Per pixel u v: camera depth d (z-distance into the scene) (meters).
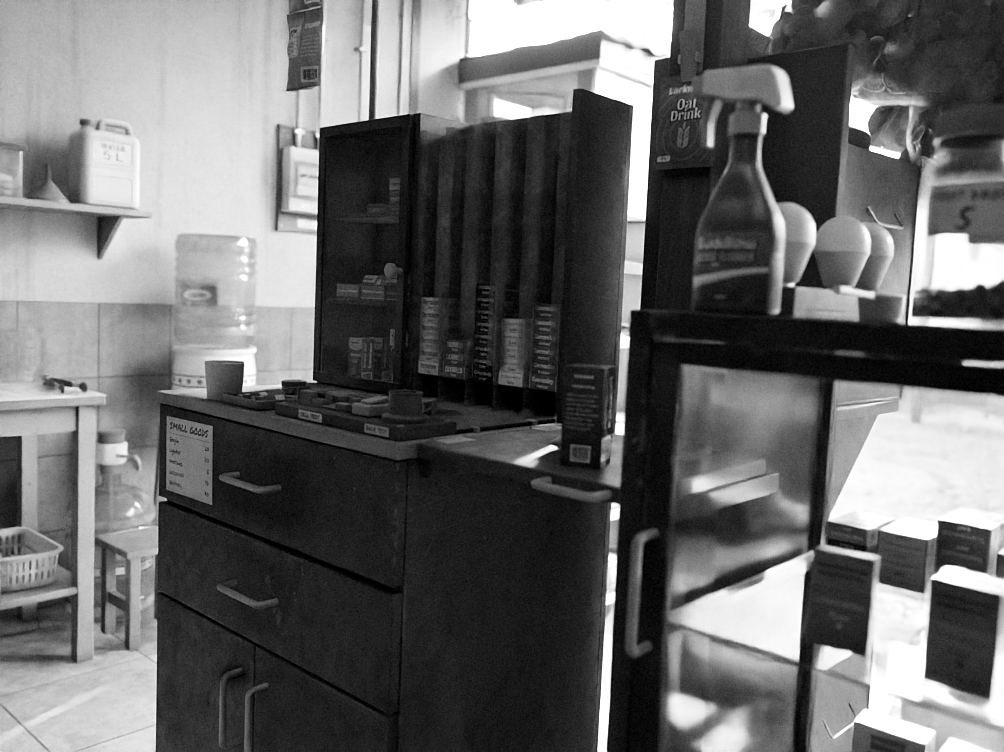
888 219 1.324
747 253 0.788
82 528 2.480
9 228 2.732
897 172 1.330
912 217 1.381
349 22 3.583
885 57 1.516
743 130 0.798
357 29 3.615
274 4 3.329
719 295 0.807
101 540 2.676
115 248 2.975
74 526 2.486
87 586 2.504
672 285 1.257
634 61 3.729
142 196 3.027
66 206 2.654
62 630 2.735
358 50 3.600
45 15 2.754
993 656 0.727
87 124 2.755
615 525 3.297
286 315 3.488
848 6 1.535
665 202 1.260
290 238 3.470
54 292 2.845
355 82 3.630
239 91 3.256
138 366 3.070
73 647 2.517
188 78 3.109
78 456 2.455
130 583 2.588
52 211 2.764
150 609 2.939
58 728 2.145
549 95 4.106
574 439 0.990
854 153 1.232
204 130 3.170
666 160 1.242
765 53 1.613
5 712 2.211
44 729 2.137
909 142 1.538
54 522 2.909
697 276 0.829
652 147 1.384
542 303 1.373
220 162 3.226
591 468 0.985
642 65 3.773
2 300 2.738
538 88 4.000
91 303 2.935
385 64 3.734
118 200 2.803
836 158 1.190
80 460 2.459
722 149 1.224
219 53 3.186
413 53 3.833
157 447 3.071
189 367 2.933
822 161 1.203
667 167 1.242
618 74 3.696
